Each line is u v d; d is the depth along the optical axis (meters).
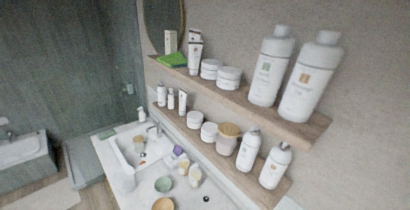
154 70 1.374
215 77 0.687
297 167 0.650
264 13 0.570
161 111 1.033
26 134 2.121
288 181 0.670
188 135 0.861
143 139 1.447
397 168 0.433
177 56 0.899
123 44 1.738
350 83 0.453
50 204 1.760
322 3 0.448
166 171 1.194
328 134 0.532
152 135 1.503
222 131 0.706
